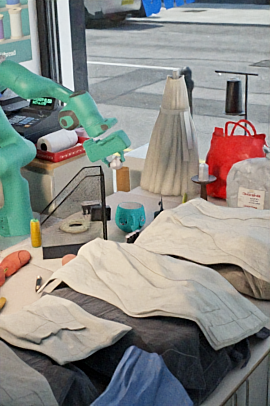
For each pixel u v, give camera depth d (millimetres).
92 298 2017
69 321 1854
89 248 2213
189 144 3248
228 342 1857
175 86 3205
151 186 3369
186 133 3234
